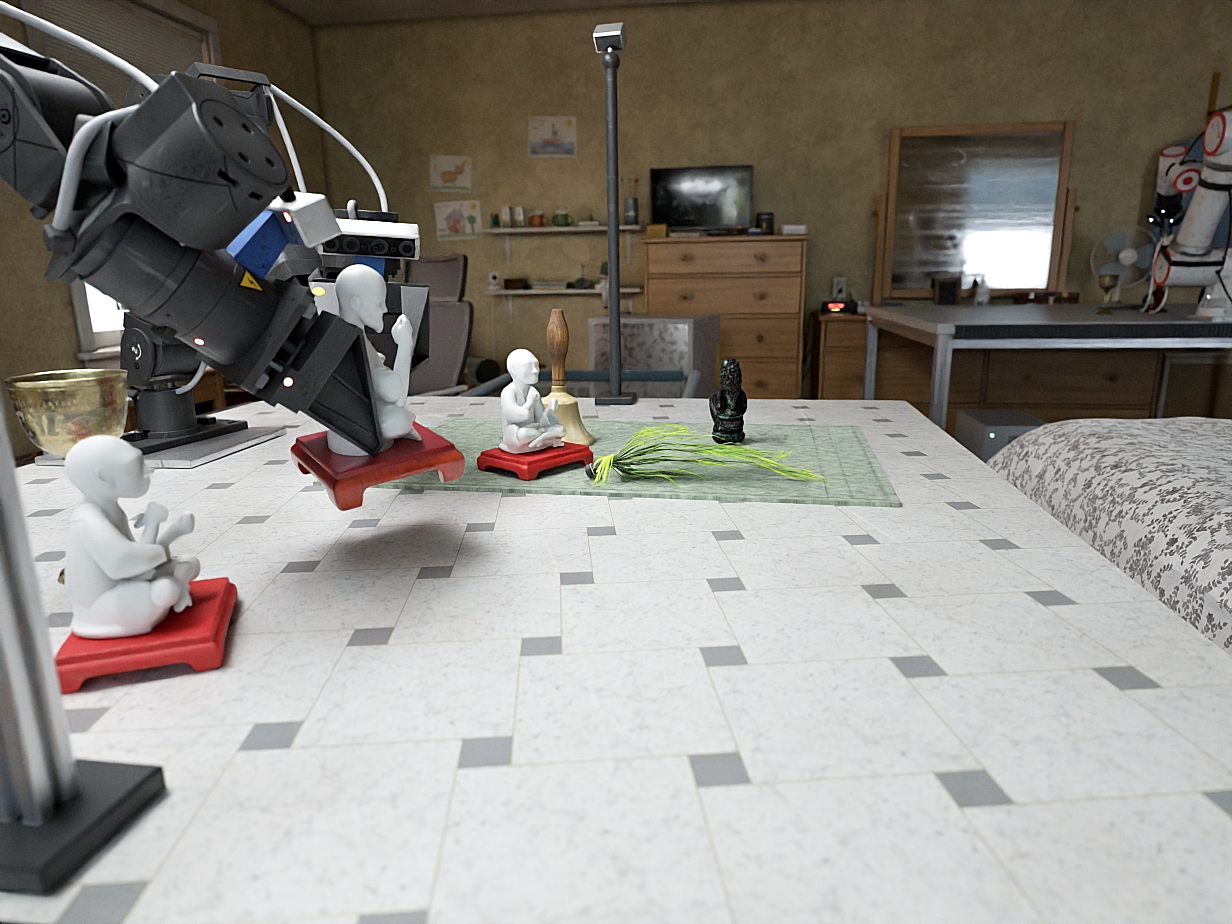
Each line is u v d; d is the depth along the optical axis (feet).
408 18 14.450
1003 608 1.602
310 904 0.874
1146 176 13.503
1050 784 1.058
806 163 14.194
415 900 0.877
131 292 1.486
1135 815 0.996
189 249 1.518
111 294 1.495
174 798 1.055
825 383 13.408
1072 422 4.295
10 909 0.873
